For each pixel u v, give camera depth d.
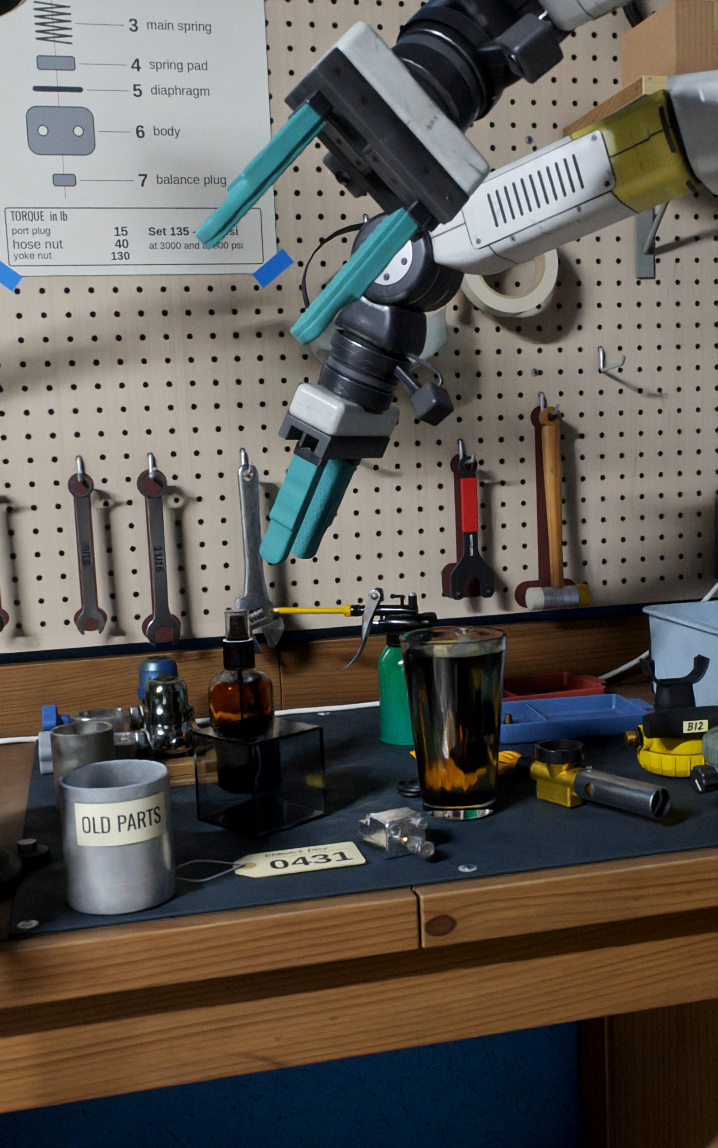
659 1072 1.365
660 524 1.501
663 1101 1.360
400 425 1.410
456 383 1.420
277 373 1.370
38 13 1.269
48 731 1.148
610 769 1.132
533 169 0.907
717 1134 1.241
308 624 1.410
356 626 1.452
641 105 0.867
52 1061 0.834
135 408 1.338
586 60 1.413
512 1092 1.570
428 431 1.418
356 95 0.675
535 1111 1.581
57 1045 0.834
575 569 1.481
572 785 1.009
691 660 1.335
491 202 0.925
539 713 1.285
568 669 1.495
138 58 1.297
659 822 0.976
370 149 0.692
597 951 0.923
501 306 1.367
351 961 0.878
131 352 1.330
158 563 1.329
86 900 0.830
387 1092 1.529
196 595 1.376
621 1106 1.476
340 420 0.981
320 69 0.665
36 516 1.326
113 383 1.329
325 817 1.025
